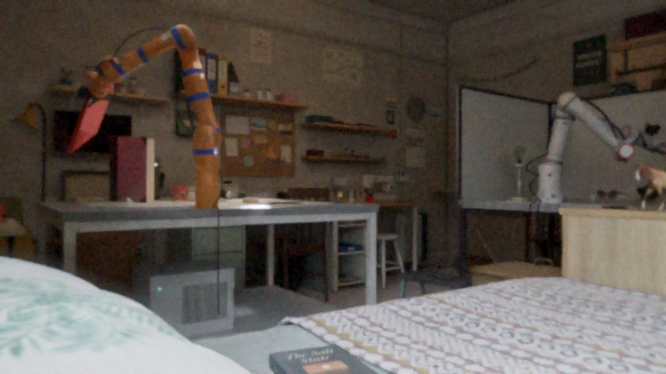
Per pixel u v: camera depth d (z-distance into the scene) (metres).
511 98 3.580
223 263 3.565
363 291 4.204
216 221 1.973
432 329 1.056
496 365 0.840
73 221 1.677
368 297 2.429
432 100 5.655
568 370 0.829
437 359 0.872
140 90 3.630
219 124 4.157
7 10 3.291
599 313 1.197
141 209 1.868
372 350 0.926
